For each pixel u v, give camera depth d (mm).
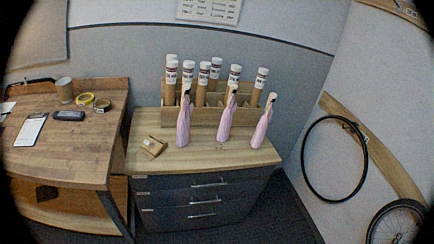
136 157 731
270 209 1495
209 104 1015
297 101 1343
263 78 934
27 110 593
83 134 601
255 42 990
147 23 781
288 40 1028
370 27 838
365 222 865
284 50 1063
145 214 907
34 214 688
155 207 888
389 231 658
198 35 890
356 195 986
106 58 813
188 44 905
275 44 1026
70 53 719
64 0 527
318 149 1376
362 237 850
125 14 719
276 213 1468
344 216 1051
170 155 784
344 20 1014
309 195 1435
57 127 585
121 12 706
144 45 842
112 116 727
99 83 856
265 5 870
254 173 910
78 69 786
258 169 898
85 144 567
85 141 577
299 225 1383
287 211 1496
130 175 699
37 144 479
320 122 1360
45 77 719
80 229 812
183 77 832
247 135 1002
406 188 616
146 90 989
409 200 530
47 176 404
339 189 1138
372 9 779
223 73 1058
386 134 813
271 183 1743
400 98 712
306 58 1136
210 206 1005
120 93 885
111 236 1013
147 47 853
